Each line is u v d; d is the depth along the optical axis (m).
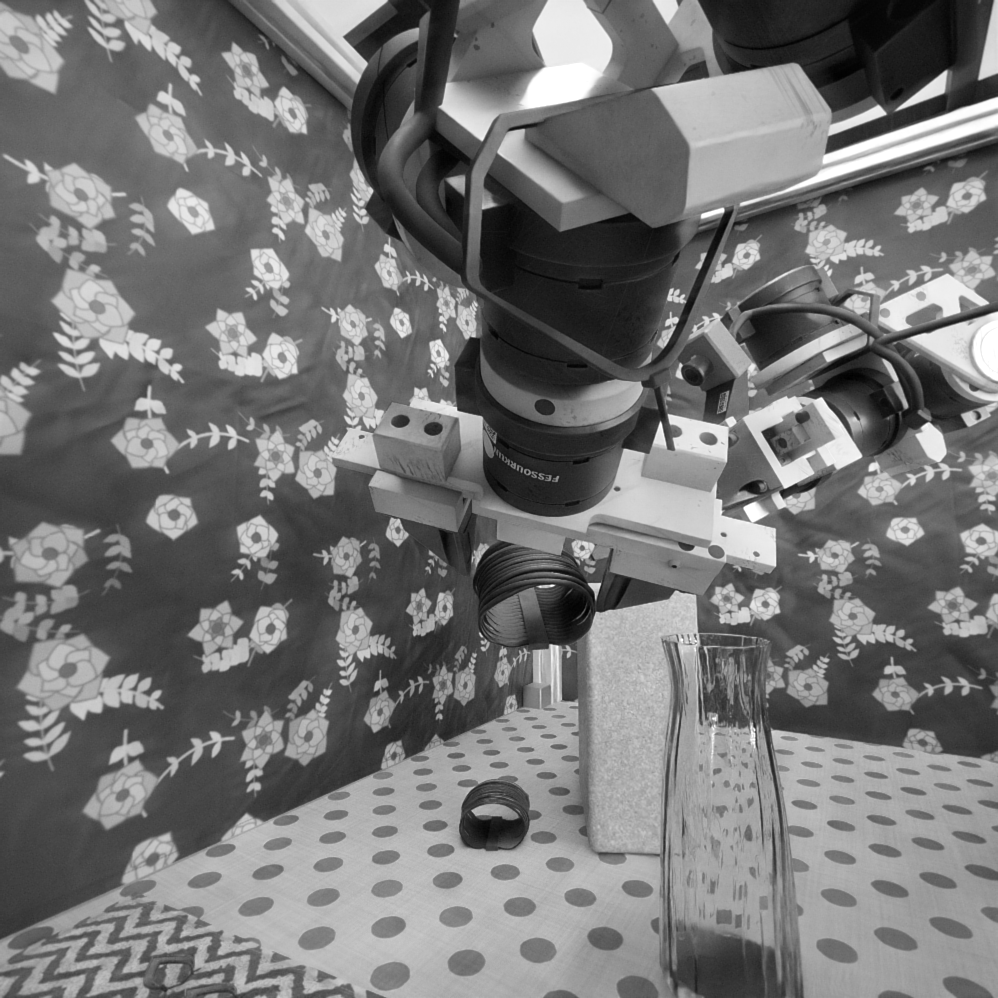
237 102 0.568
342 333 0.671
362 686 0.664
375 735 0.677
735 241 0.934
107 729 0.437
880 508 0.793
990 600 0.722
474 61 0.156
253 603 0.550
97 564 0.438
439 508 0.252
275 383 0.587
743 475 0.275
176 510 0.492
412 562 0.753
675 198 0.101
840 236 0.852
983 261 0.758
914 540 0.769
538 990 0.330
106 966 0.345
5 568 0.390
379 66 0.186
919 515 0.769
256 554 0.556
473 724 0.850
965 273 0.767
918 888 0.431
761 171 0.104
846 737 0.789
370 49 2.506
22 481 0.401
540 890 0.430
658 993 0.327
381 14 2.401
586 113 0.112
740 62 0.142
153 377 0.482
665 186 0.102
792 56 0.131
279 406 0.589
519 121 0.122
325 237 0.657
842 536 0.814
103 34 0.465
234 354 0.549
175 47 0.517
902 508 0.780
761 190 0.107
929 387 0.375
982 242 0.760
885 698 0.770
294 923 0.392
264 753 0.550
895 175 0.821
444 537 0.286
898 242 0.811
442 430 0.219
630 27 0.171
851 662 0.795
